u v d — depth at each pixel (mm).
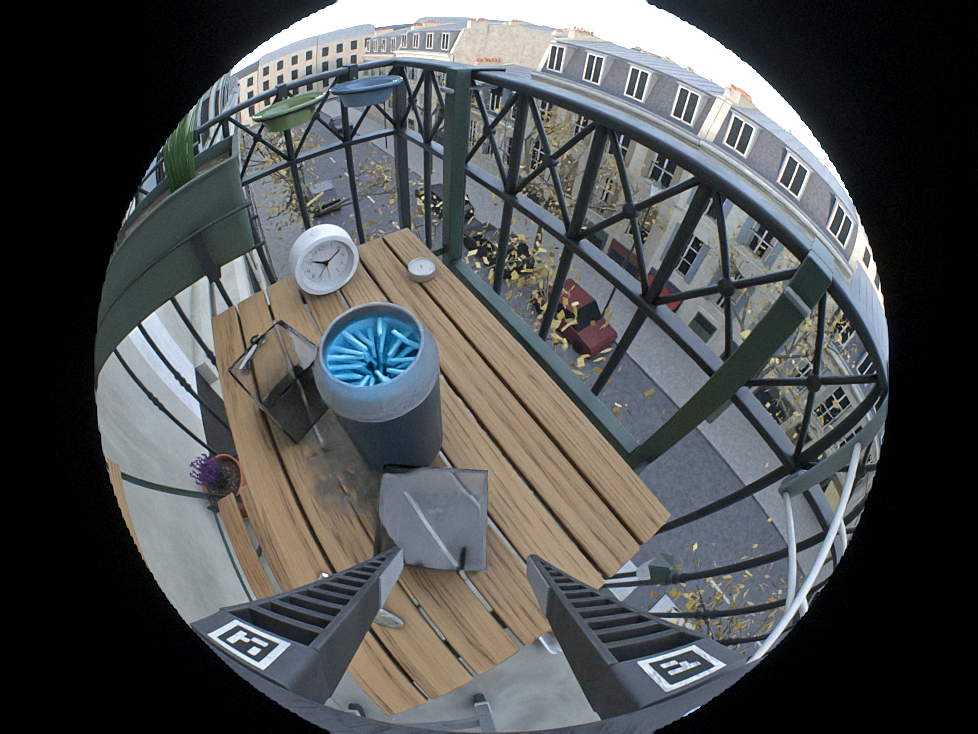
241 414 339
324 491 308
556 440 364
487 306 524
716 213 223
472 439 356
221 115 300
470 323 441
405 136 542
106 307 219
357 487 315
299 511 293
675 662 54
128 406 509
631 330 365
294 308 433
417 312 444
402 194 684
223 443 1160
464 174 484
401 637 240
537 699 670
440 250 550
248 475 302
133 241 220
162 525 459
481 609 263
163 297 324
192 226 296
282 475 310
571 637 89
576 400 444
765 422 261
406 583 270
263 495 294
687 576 457
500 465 343
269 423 339
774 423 261
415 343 247
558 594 114
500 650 241
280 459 328
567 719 616
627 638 79
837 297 147
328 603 86
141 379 637
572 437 366
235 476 825
